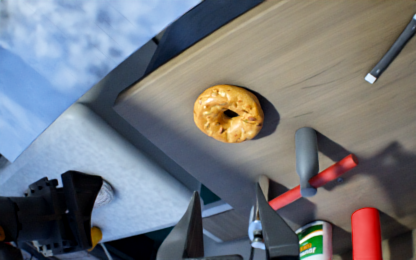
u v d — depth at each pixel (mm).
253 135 439
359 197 547
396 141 443
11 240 328
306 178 398
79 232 377
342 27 339
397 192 526
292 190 410
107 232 1377
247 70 401
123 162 1001
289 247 218
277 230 232
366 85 387
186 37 481
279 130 462
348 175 509
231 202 604
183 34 501
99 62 384
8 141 533
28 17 345
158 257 230
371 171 496
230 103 407
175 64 412
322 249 564
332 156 484
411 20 308
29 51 383
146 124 491
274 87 412
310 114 434
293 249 219
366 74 376
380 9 313
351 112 421
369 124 430
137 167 1020
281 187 553
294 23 347
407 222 593
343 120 432
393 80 373
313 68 384
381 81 378
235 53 386
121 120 1047
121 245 3657
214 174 552
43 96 438
